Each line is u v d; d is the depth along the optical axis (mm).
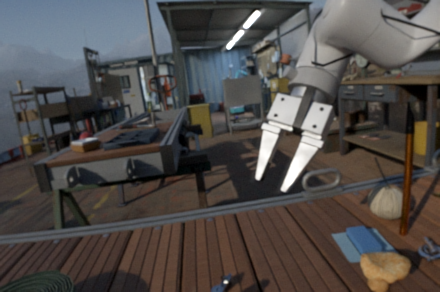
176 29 6165
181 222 714
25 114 3542
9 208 2571
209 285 465
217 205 2122
